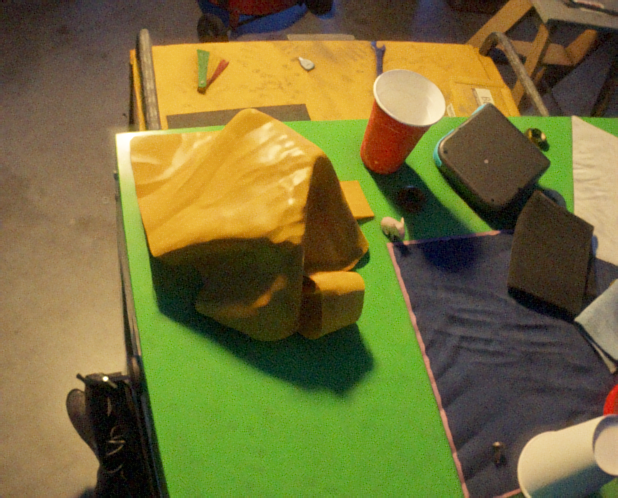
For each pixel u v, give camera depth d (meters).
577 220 0.796
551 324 0.733
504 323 0.718
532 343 0.714
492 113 0.806
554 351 0.716
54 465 1.472
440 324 0.698
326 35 1.313
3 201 1.783
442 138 0.799
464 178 0.776
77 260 1.759
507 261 0.760
